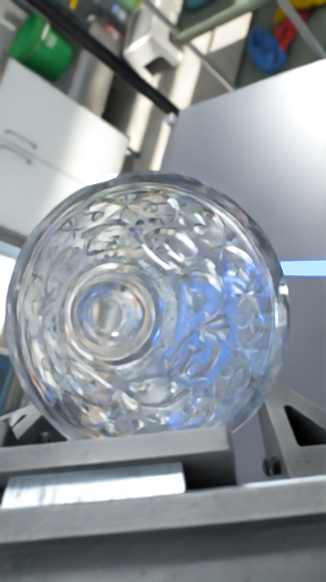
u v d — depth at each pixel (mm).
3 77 1935
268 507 85
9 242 2300
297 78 700
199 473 102
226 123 789
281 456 126
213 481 103
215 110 821
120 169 2649
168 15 2500
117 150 2377
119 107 2889
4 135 1954
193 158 825
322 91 657
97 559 84
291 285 598
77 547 86
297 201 631
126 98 2860
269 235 649
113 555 84
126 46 2568
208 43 2399
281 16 1682
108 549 85
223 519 84
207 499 88
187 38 1560
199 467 101
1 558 86
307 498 85
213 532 85
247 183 710
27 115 2021
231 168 746
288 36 1683
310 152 640
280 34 1699
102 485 97
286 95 706
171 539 85
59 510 90
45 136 2088
